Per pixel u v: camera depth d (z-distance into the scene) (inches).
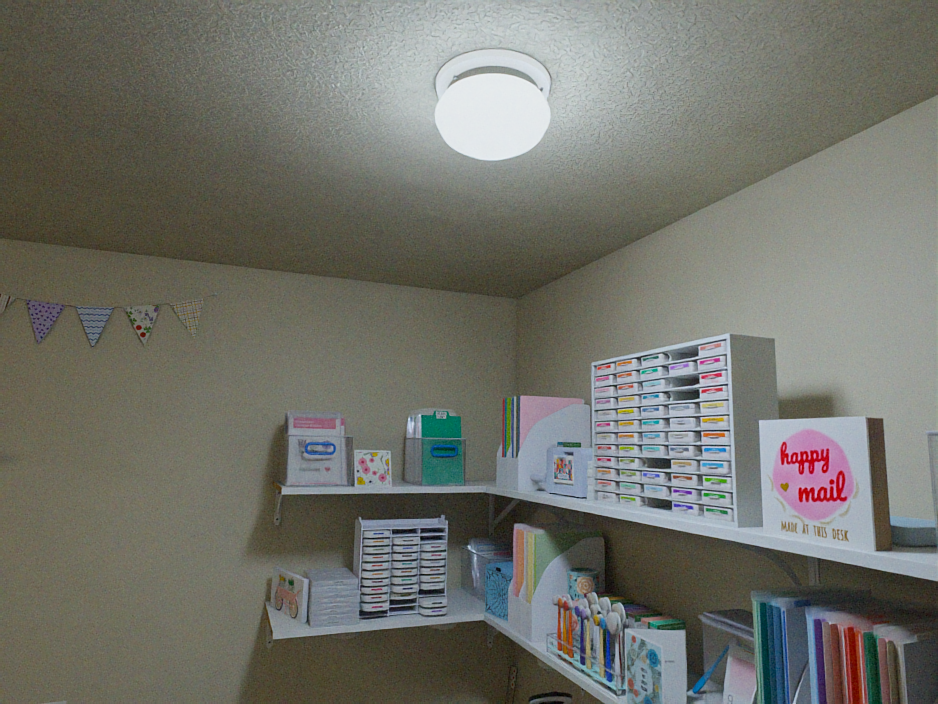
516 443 72.96
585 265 80.25
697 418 45.92
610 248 73.23
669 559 61.44
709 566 56.41
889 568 30.62
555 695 66.58
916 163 41.64
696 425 45.78
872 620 34.57
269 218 65.60
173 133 47.81
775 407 43.64
